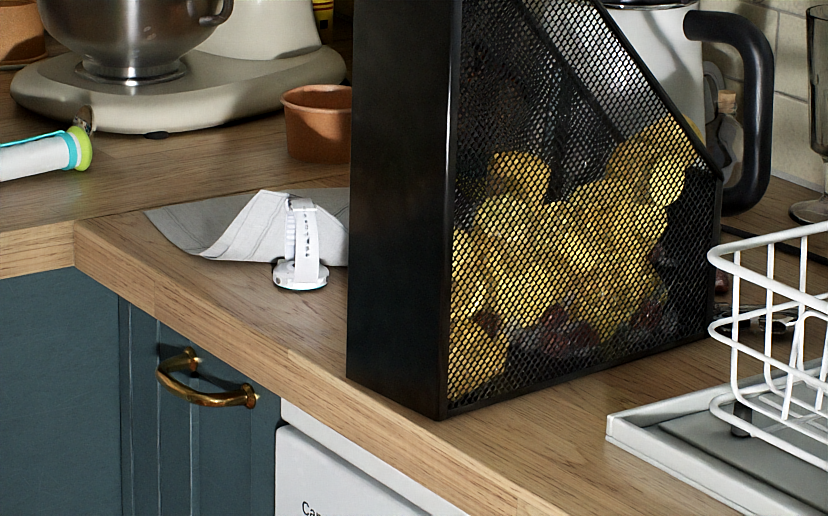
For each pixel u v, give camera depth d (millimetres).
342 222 1758
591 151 1442
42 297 1840
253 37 2177
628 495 1318
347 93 2019
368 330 1451
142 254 1713
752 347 1561
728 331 1577
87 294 1865
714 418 1425
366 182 1422
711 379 1500
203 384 1747
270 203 1664
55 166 1893
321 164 1963
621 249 1491
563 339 1508
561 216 1464
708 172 1525
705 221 1539
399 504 1496
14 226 1770
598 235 1485
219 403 1656
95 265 1766
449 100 1344
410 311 1412
